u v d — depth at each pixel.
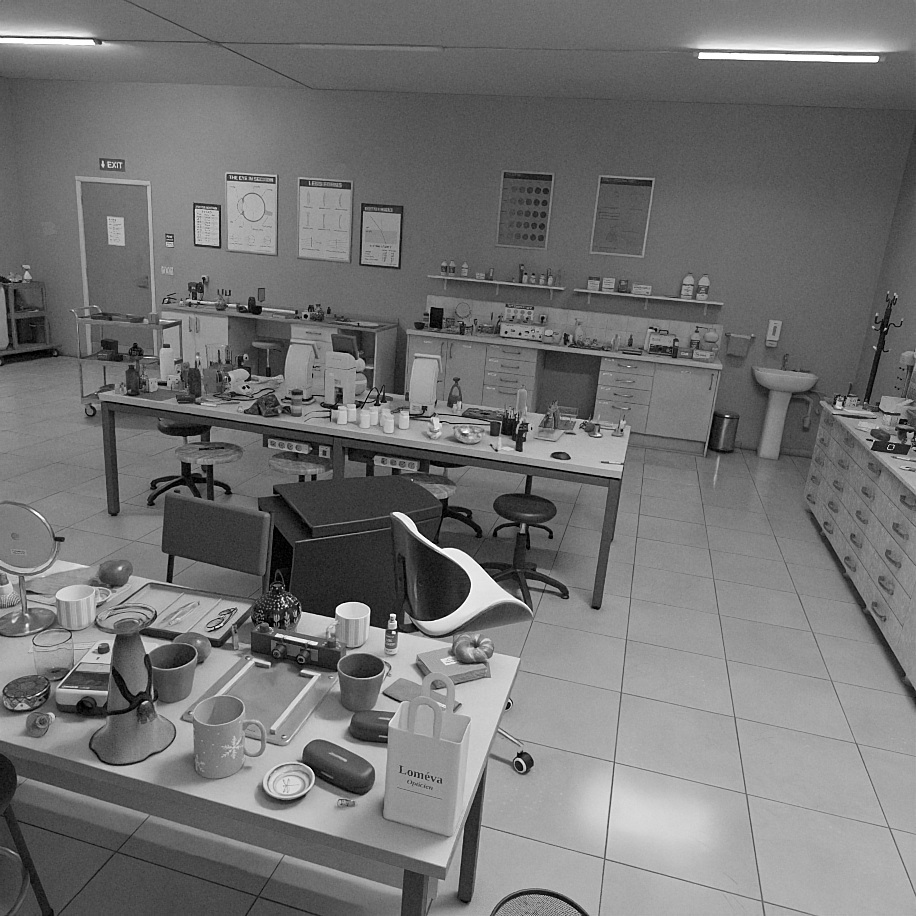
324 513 3.020
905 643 3.275
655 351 6.898
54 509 4.477
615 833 2.339
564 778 2.562
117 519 4.407
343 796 1.387
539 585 4.002
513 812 2.390
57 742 1.465
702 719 2.954
